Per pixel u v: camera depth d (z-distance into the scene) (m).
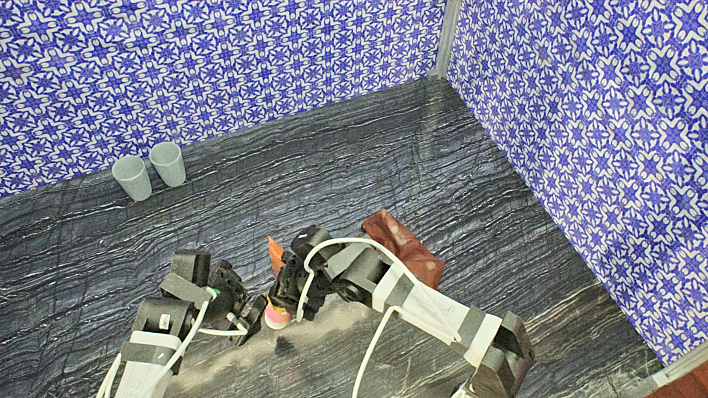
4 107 1.258
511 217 1.460
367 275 0.818
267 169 1.535
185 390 1.177
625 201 1.184
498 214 1.465
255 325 0.985
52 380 1.183
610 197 1.224
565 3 1.164
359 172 1.536
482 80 1.570
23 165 1.404
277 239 1.403
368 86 1.700
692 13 0.900
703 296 1.066
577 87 1.211
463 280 1.347
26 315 1.267
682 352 1.167
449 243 1.408
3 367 1.196
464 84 1.674
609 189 1.219
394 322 1.279
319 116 1.658
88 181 1.495
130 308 1.283
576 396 1.190
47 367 1.199
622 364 1.234
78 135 1.401
